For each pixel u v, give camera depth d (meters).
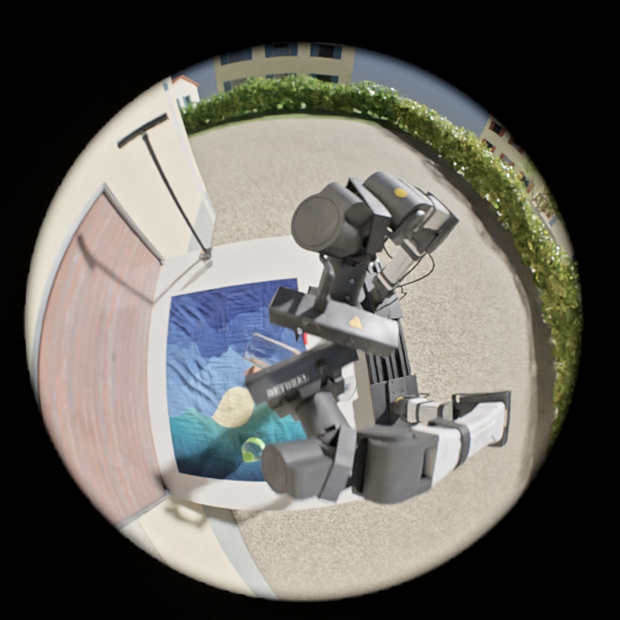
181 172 1.094
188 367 0.659
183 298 0.750
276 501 0.505
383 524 1.043
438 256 2.028
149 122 0.178
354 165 2.660
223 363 0.671
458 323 1.740
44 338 0.140
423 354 1.626
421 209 0.169
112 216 0.395
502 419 0.148
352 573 0.713
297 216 0.167
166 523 0.391
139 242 0.606
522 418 1.283
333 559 0.862
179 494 0.468
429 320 1.739
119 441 0.353
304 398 0.237
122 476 0.281
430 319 1.742
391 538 0.944
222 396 0.632
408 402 0.457
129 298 0.566
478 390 1.492
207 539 0.571
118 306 0.498
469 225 2.382
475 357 1.616
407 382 0.620
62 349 0.211
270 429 0.603
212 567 0.356
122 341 0.509
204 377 0.651
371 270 0.767
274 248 0.837
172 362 0.660
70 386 0.217
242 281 0.780
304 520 1.100
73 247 0.237
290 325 0.180
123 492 0.238
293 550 0.930
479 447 0.132
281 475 0.135
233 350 0.688
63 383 0.191
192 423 0.590
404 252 0.425
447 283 1.901
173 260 0.817
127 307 0.553
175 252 1.196
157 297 0.750
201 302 0.745
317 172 2.496
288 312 0.167
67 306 0.241
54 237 0.174
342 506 1.159
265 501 0.502
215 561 0.435
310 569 0.785
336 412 0.222
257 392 0.184
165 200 0.962
